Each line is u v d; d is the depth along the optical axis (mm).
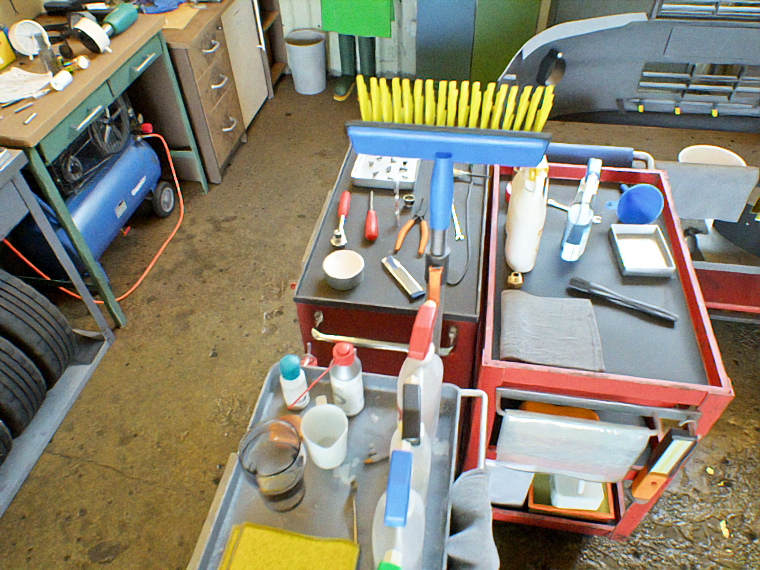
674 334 1162
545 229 1402
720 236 2142
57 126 1817
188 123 2661
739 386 2029
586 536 1632
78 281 2007
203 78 2648
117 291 2453
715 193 1800
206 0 2741
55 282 2180
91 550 1696
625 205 1430
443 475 925
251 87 3291
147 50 2262
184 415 2012
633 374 1097
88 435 1967
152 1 2755
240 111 3102
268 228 2721
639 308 1199
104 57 2045
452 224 1388
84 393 2090
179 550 1689
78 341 2172
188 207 2853
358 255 1262
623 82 1983
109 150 2339
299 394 985
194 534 1720
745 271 2002
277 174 3032
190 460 1891
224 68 2854
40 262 2241
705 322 1134
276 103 3574
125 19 2171
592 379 1056
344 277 1215
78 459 1905
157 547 1697
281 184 2968
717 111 1996
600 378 1050
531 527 1706
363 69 3593
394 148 746
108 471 1872
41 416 1984
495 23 2940
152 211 2839
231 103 2978
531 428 1311
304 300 1220
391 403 1023
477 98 722
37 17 2336
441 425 989
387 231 1377
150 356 2201
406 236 1362
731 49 1856
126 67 2139
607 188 1511
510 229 1271
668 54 1900
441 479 920
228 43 2935
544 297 1234
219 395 2066
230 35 2948
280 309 2353
